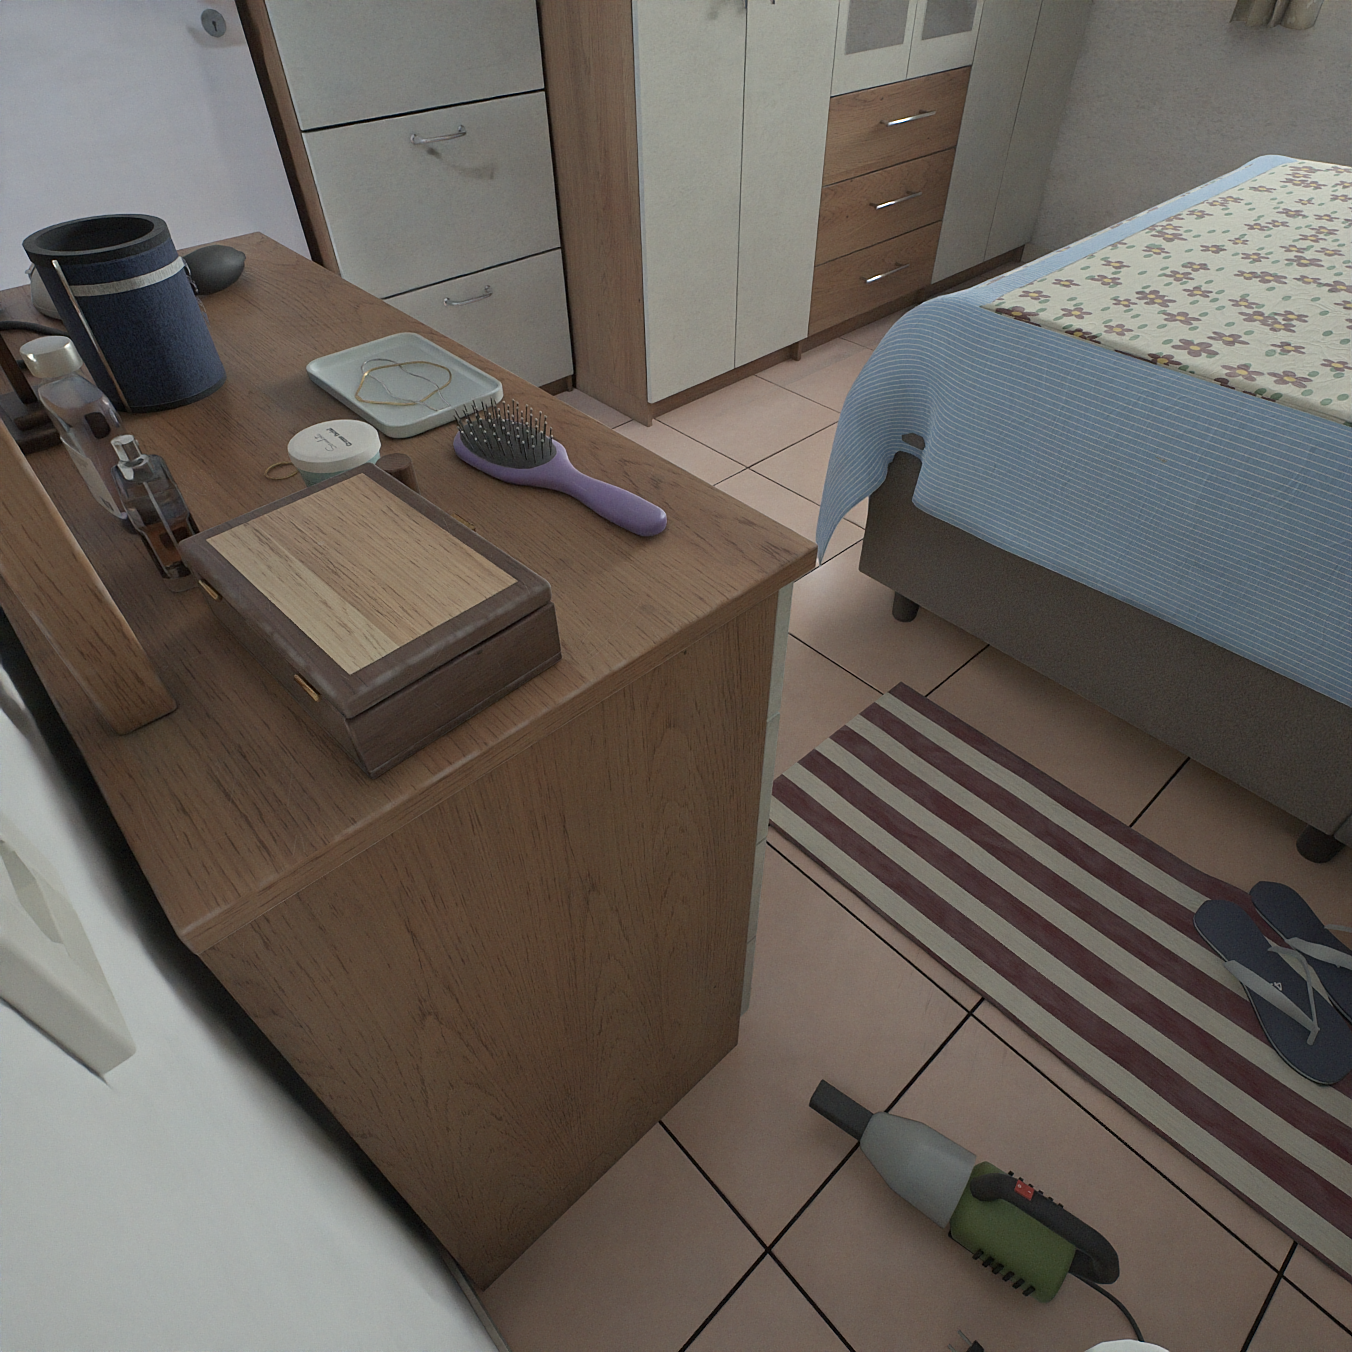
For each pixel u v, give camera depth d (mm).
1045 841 1444
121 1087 236
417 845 497
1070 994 1250
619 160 2067
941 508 1468
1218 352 1222
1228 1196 1068
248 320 924
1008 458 1395
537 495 666
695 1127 1131
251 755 476
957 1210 995
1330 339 1259
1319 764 1270
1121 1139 1117
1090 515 1332
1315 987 1241
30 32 1525
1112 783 1540
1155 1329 972
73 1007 206
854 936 1328
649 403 2463
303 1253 322
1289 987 1231
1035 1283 945
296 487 678
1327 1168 1081
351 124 1874
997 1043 1207
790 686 1727
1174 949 1301
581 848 628
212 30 1682
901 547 1683
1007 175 3070
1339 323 1299
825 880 1401
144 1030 301
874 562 1759
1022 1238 955
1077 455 1304
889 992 1262
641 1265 1021
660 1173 1092
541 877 610
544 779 550
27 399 726
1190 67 2792
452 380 805
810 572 2002
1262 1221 1048
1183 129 2886
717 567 597
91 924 324
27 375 830
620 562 602
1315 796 1299
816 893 1383
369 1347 330
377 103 1879
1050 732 1630
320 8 1721
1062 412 1298
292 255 1073
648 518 613
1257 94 2701
